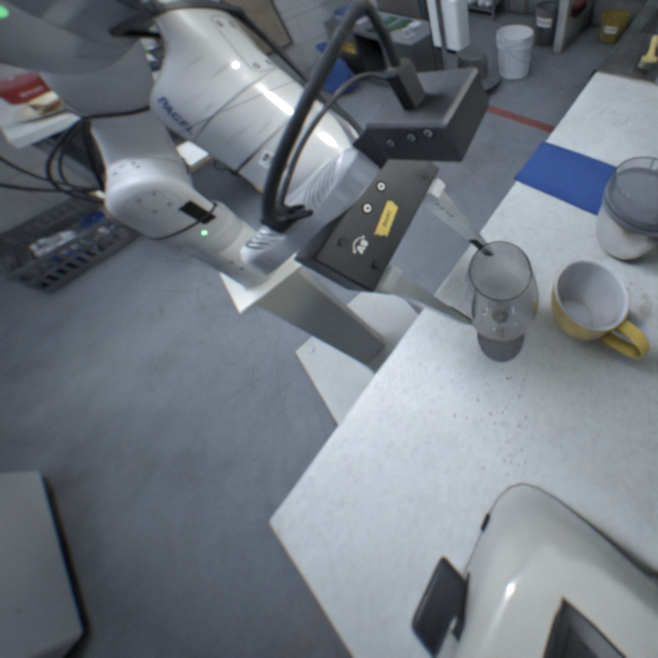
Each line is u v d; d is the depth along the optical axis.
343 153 0.159
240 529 0.916
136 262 1.591
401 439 0.363
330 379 1.159
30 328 1.385
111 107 0.373
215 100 0.160
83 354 1.292
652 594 0.182
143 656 0.777
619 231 0.428
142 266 1.572
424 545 0.306
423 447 0.357
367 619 0.278
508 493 0.295
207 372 1.214
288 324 1.322
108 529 0.935
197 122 0.161
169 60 0.151
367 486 0.337
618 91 0.834
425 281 1.415
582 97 0.826
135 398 1.169
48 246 1.629
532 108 2.299
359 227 0.211
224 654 0.771
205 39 0.155
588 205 0.575
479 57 2.296
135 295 1.463
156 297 1.449
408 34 2.237
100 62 0.162
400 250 1.536
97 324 1.378
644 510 0.312
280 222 0.131
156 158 0.458
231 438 1.066
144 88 0.386
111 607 0.833
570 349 0.416
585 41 3.016
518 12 3.650
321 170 0.177
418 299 0.245
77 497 0.989
